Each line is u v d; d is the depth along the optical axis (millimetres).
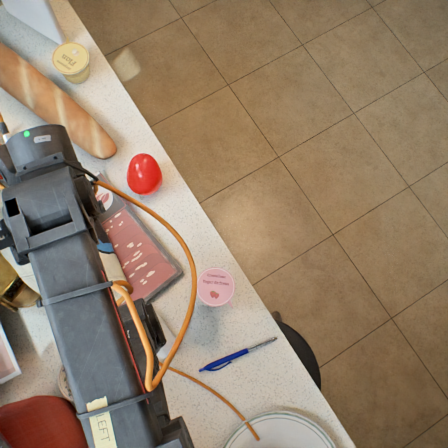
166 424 448
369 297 1596
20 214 410
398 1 1899
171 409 774
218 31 1825
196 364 793
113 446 375
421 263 1634
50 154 485
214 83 1768
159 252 825
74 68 865
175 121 1722
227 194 1663
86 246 414
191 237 847
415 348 1561
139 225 835
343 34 1849
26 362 781
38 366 780
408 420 1504
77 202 419
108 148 840
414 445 1487
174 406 775
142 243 827
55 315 397
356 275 1613
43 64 918
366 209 1674
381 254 1635
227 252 843
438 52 1849
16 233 406
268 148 1714
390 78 1810
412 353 1557
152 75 1764
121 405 380
